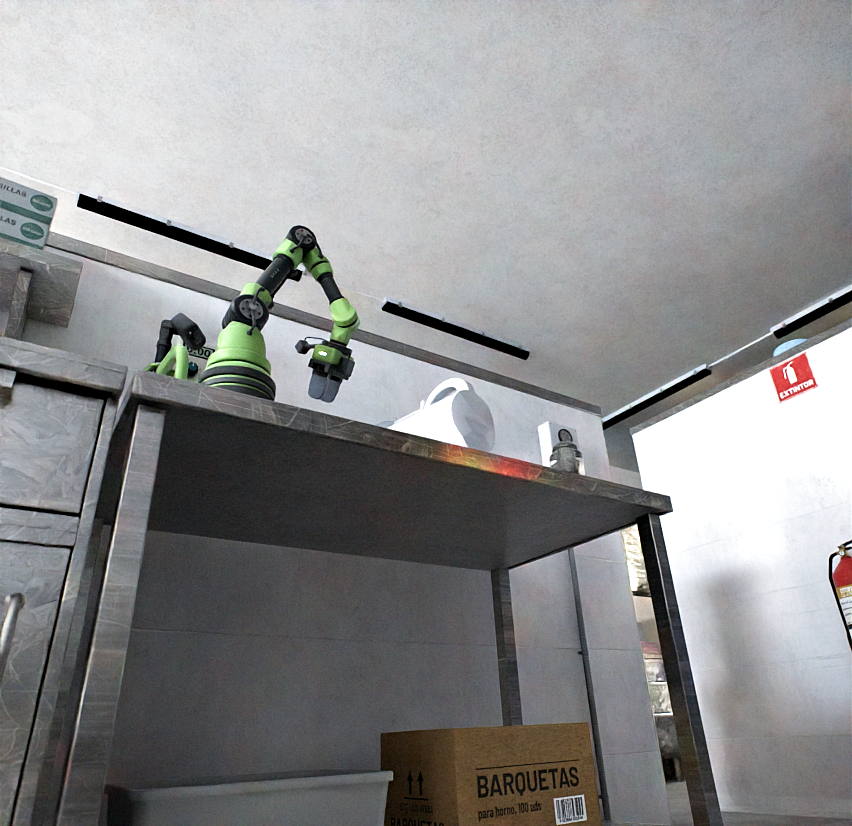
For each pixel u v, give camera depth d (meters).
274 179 3.123
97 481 0.824
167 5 2.356
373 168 3.092
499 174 3.159
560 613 2.078
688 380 5.011
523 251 3.678
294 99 2.735
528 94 2.763
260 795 0.904
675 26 2.512
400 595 1.774
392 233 3.500
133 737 1.291
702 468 3.548
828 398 3.041
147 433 0.887
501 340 4.447
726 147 3.060
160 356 1.503
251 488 1.227
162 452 1.061
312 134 2.900
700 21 2.497
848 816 2.585
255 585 1.559
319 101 2.749
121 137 2.862
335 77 2.651
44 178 3.044
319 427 1.015
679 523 3.595
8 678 0.697
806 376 3.154
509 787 1.160
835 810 2.637
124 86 2.640
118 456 1.068
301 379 1.885
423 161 3.067
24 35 2.428
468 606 1.886
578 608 2.097
